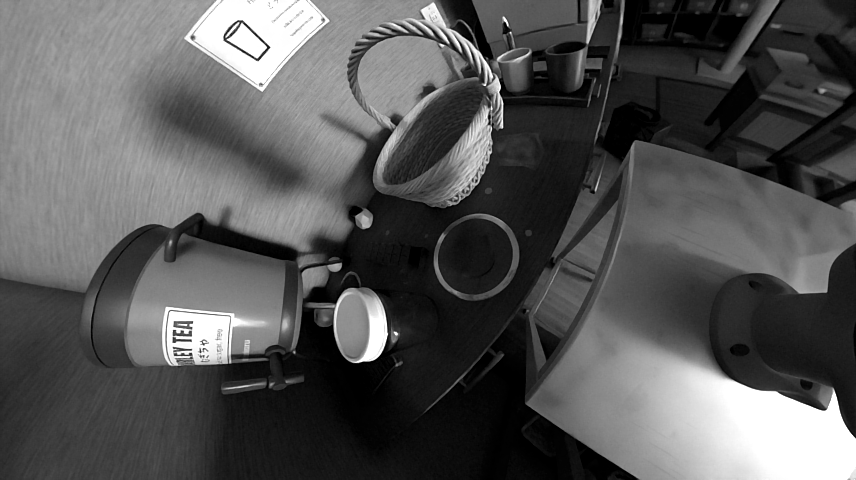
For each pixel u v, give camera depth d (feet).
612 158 2.293
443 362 0.624
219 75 0.302
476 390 1.708
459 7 0.811
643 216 0.322
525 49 0.580
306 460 0.390
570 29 0.532
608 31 0.504
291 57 0.490
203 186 0.479
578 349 0.345
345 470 0.439
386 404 0.684
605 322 0.326
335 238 1.347
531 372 0.511
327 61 0.630
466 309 0.656
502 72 0.709
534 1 0.476
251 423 0.378
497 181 0.758
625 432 0.169
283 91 0.575
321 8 0.399
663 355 0.193
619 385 0.237
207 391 0.331
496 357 0.812
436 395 0.579
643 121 1.298
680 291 0.210
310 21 0.418
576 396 0.292
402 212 1.077
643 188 0.332
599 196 2.364
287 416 0.540
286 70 0.517
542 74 0.770
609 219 2.176
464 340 0.613
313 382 0.862
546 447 0.862
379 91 0.969
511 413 1.304
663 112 1.566
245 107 0.479
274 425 0.450
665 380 0.166
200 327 0.269
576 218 2.562
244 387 0.294
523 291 0.556
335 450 0.520
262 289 0.520
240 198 0.674
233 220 0.682
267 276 0.573
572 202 0.534
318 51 0.559
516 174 0.710
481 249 0.704
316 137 0.868
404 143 0.920
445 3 0.735
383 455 0.619
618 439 0.170
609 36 0.498
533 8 0.524
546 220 0.580
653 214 0.301
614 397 0.231
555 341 2.175
